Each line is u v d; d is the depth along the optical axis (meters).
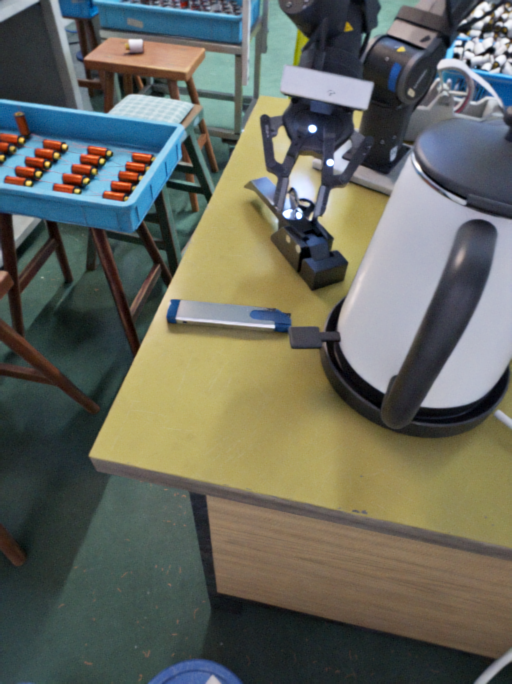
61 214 0.971
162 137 1.164
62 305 1.549
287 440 0.401
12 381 1.345
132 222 0.959
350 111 0.515
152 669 0.917
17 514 1.101
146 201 1.012
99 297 1.580
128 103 1.459
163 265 1.427
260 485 0.374
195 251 0.562
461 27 0.565
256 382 0.440
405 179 0.314
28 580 1.010
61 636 0.946
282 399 0.429
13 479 1.156
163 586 1.013
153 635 0.954
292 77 0.450
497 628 0.644
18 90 1.885
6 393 1.317
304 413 0.420
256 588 0.756
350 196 0.654
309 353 0.466
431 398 0.381
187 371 0.445
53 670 0.909
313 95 0.454
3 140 1.158
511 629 0.633
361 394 0.413
